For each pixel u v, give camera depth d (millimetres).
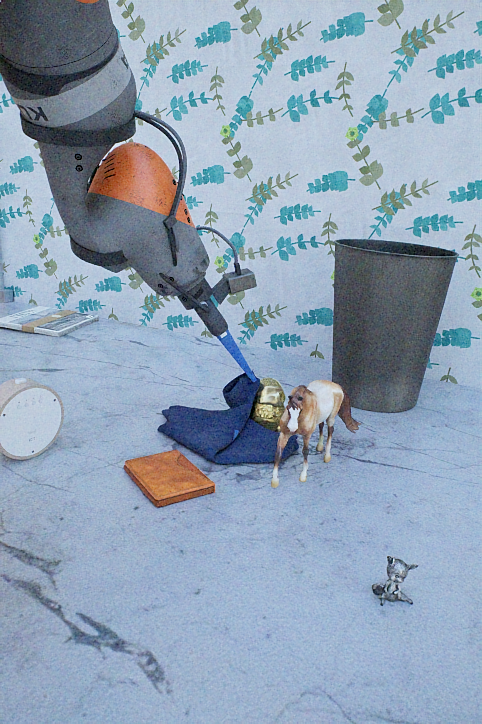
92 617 529
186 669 479
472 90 1100
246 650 502
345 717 444
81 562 603
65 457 823
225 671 479
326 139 1243
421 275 940
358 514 723
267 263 1375
